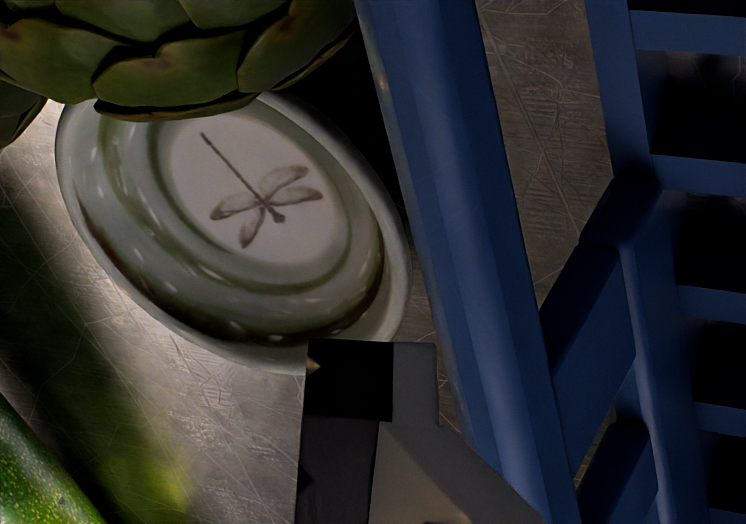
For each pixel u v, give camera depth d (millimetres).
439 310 321
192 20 320
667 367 407
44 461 571
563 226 436
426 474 191
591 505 391
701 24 364
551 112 416
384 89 294
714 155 385
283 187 457
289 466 545
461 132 297
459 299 316
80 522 578
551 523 352
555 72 408
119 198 478
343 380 205
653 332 396
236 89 373
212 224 477
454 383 332
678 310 409
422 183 303
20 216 526
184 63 325
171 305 487
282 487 553
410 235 461
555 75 408
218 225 477
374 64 292
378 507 203
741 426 429
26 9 318
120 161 472
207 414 547
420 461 193
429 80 289
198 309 487
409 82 290
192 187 472
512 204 317
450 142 296
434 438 197
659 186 390
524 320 328
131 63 323
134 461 580
